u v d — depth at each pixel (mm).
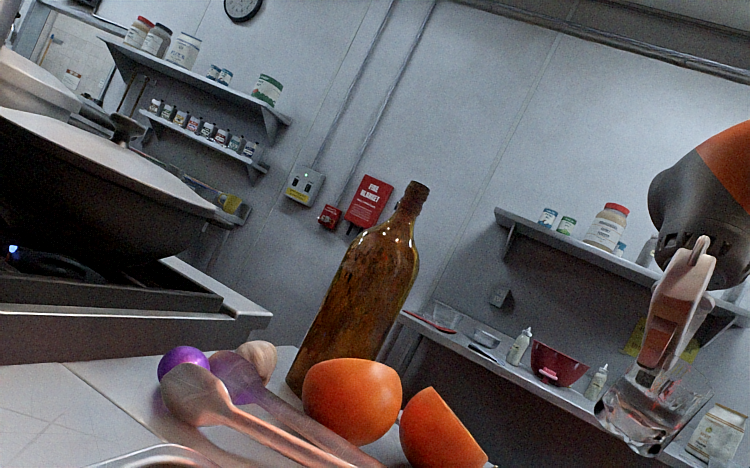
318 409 432
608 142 2564
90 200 494
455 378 2688
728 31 2425
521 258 2642
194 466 325
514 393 2588
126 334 532
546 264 2600
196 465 326
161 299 588
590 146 2589
